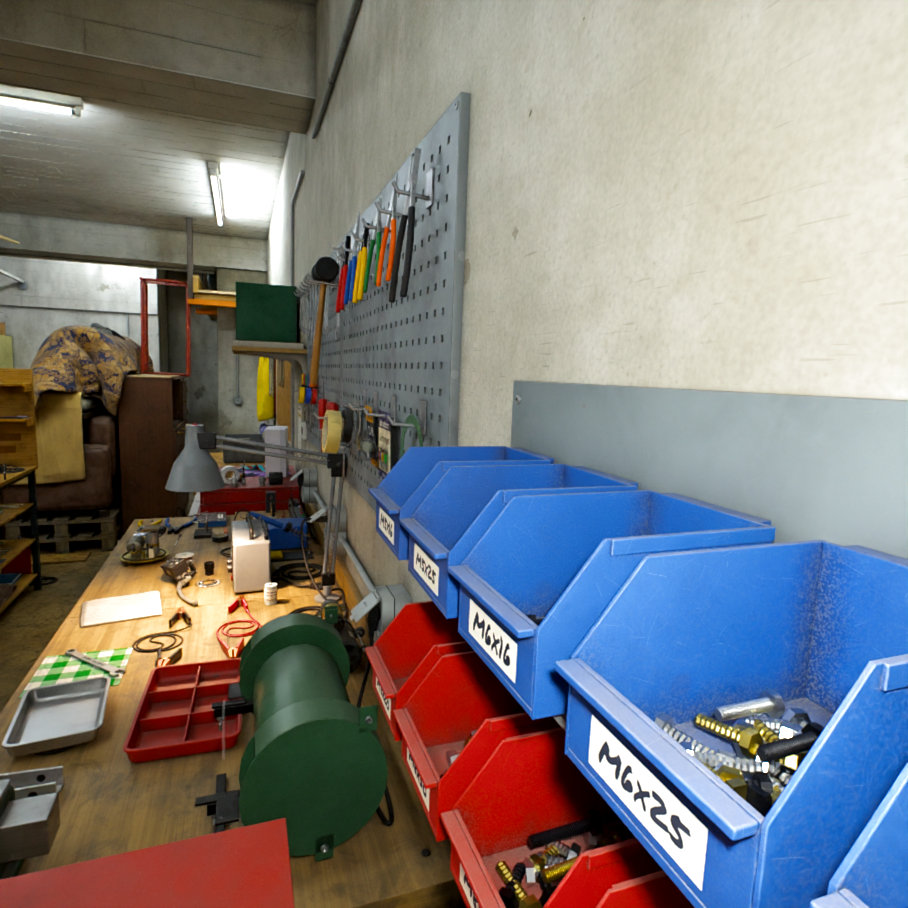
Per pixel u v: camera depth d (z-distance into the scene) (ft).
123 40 6.615
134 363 16.446
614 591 0.913
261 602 5.184
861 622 0.871
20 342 23.417
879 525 0.895
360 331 4.540
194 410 28.939
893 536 0.876
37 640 10.485
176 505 16.674
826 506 0.976
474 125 2.426
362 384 4.488
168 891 1.658
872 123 0.904
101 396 15.677
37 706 3.450
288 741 2.227
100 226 18.795
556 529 1.232
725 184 1.179
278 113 7.833
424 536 1.355
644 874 1.018
